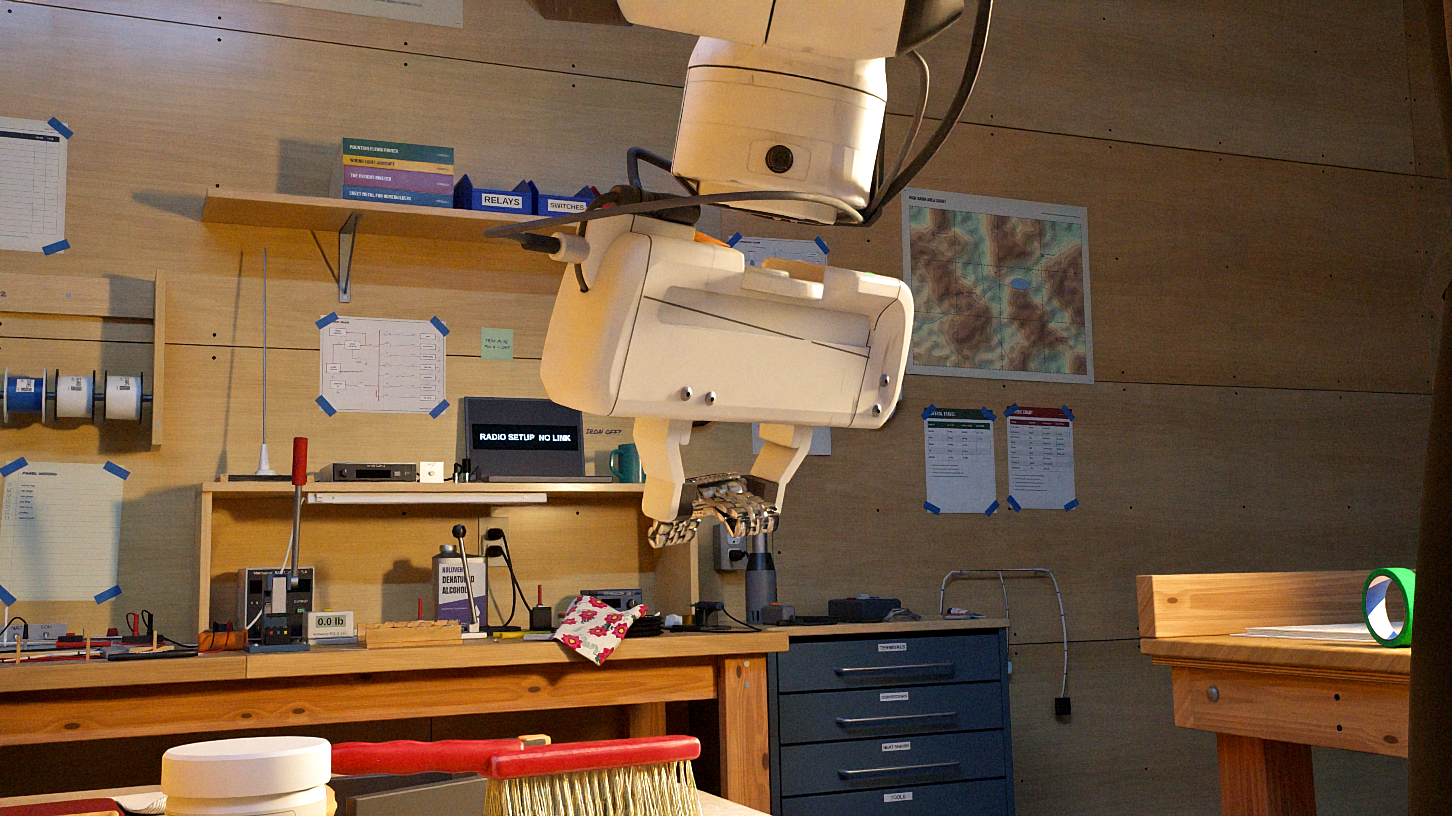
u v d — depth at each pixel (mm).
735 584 3476
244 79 3152
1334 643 1837
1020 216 3949
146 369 3000
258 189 3135
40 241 2949
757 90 578
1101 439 3972
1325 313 4368
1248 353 4227
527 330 3342
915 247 3799
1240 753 1977
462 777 1093
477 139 3349
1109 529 3946
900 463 3705
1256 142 4335
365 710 2496
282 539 3067
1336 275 4405
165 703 2371
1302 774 1962
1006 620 3210
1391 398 4430
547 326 3363
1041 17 4064
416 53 3317
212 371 3051
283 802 634
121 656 2304
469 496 3002
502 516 3265
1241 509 4141
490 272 3323
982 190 3915
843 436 3647
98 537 2925
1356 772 4191
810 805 2973
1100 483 3953
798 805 2962
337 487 2882
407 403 3208
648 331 563
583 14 520
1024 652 3786
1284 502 4209
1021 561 3818
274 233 3138
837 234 3715
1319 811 4118
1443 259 169
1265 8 4415
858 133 592
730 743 2718
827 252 3689
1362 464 4350
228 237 3098
